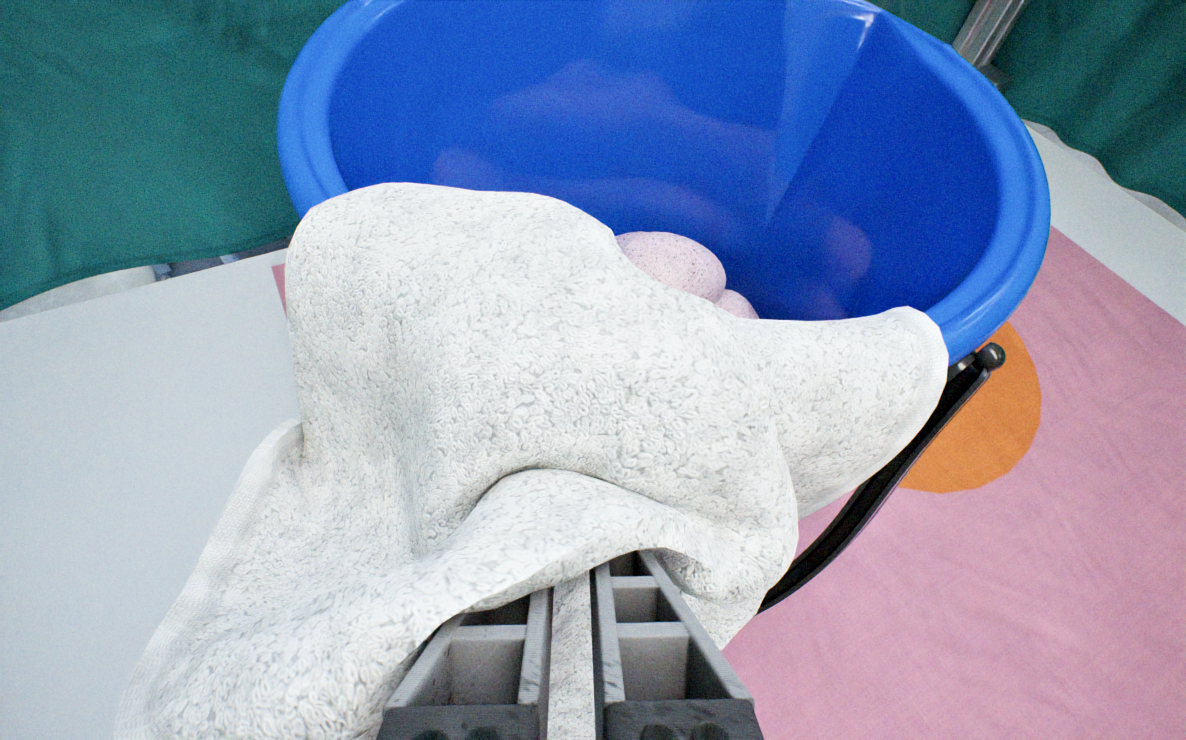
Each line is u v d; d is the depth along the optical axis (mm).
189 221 466
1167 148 627
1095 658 367
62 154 401
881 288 276
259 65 413
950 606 378
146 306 463
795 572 203
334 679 86
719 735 70
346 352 144
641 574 112
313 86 198
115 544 359
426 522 126
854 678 349
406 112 265
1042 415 473
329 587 142
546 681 96
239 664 93
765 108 322
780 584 207
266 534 156
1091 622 380
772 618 365
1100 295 562
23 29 341
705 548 117
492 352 112
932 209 246
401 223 136
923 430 173
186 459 394
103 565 352
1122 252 603
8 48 347
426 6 252
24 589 341
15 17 336
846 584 381
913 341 144
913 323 150
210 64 394
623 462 114
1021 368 500
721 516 126
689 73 327
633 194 394
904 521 410
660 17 307
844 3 279
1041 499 429
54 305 1332
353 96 222
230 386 429
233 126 430
